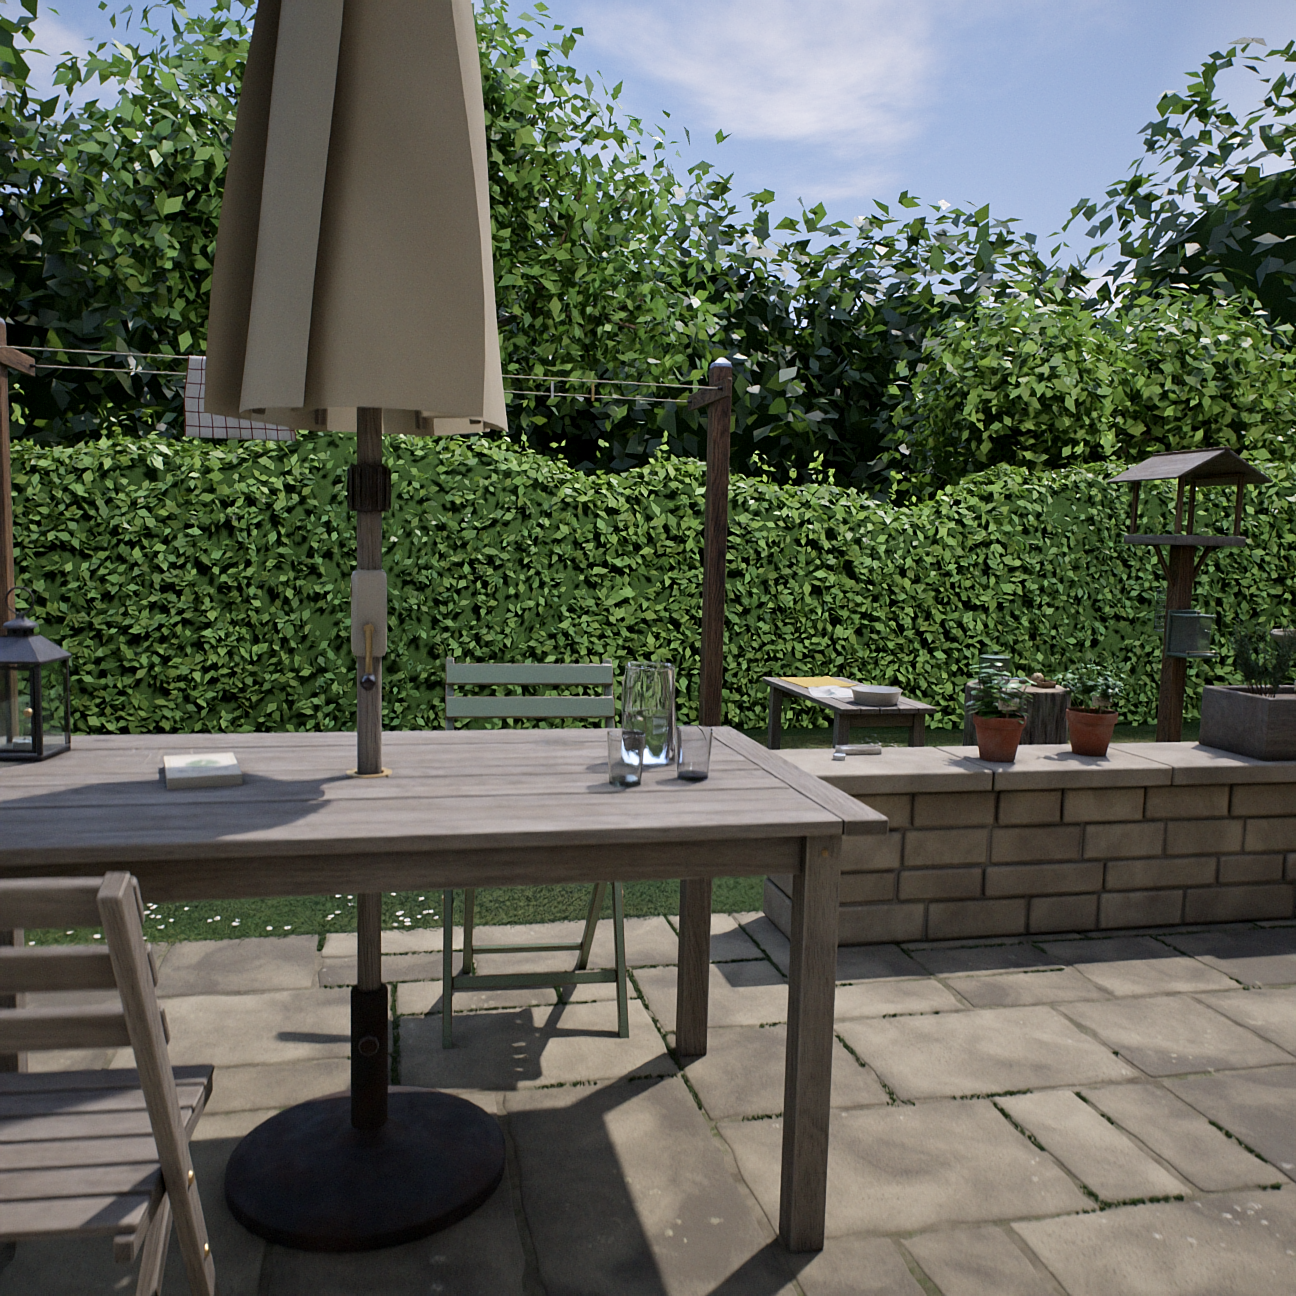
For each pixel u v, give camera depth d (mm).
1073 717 3521
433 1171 1958
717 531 4806
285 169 1719
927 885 3275
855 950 3225
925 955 3199
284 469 6211
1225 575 7533
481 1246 1842
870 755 3435
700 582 6782
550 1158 2106
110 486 5969
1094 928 3424
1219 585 7516
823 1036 1812
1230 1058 2596
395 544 6323
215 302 1794
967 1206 1988
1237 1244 1898
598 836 1649
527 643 6480
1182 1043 2669
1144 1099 2391
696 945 2508
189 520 6059
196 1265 1339
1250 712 3563
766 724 7010
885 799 3214
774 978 3002
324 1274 1763
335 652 6359
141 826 1594
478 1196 1940
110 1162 1261
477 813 1718
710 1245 1859
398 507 6233
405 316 1714
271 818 1657
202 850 1526
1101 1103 2369
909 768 3251
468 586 6476
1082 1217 1964
